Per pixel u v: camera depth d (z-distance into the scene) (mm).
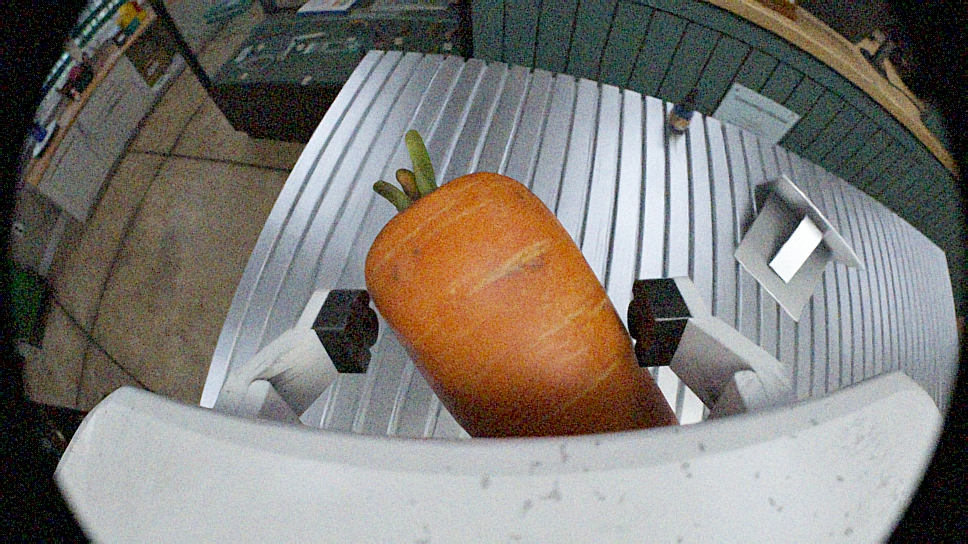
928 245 443
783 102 654
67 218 1374
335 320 85
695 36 606
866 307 392
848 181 743
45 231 1182
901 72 482
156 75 1645
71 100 1066
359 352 90
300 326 83
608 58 744
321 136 490
